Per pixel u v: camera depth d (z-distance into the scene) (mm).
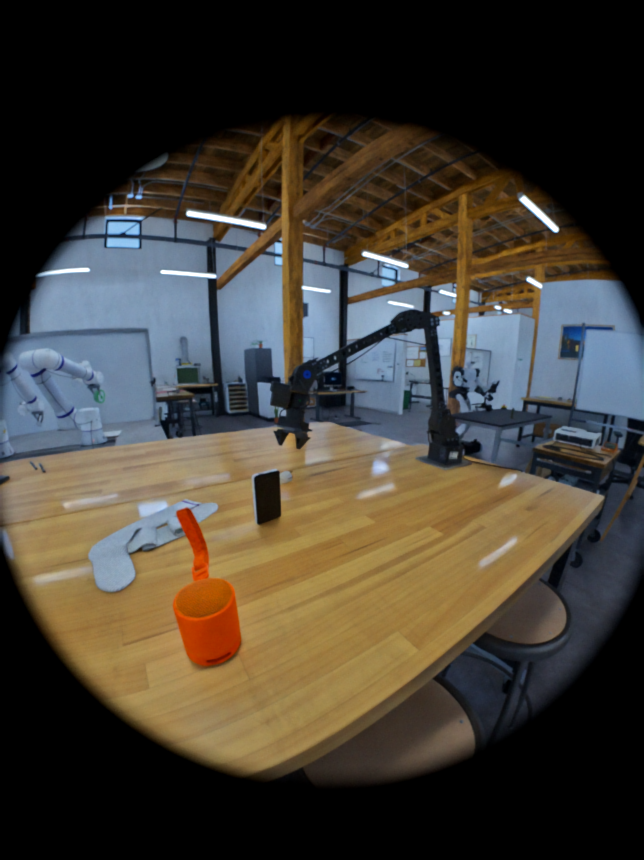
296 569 537
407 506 785
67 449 2116
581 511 733
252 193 5111
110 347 3096
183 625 323
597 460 1729
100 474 989
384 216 7163
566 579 1788
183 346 7365
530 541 611
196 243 6570
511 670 1066
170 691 304
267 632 401
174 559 554
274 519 714
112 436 2601
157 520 687
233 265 6134
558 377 4966
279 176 5541
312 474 1014
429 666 351
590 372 2966
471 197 5662
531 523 686
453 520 711
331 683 328
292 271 4042
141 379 3360
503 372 8674
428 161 5181
